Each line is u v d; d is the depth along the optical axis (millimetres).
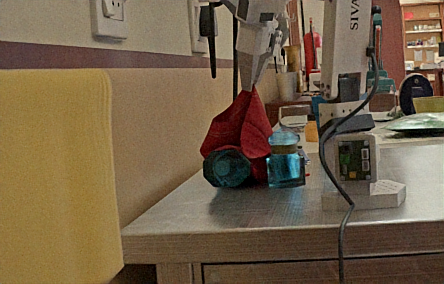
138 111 838
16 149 358
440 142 1314
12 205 346
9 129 351
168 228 690
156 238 679
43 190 384
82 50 658
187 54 1144
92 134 461
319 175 962
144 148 854
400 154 1113
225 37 1566
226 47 1572
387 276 680
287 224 667
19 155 361
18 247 348
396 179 872
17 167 357
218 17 1486
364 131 767
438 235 633
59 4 606
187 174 1087
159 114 938
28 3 540
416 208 685
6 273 329
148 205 855
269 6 883
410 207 693
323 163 680
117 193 738
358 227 645
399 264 677
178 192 911
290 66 2781
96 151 465
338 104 752
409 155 1091
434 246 635
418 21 12977
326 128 760
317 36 5244
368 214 679
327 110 763
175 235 676
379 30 2306
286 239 658
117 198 737
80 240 437
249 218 710
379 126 1775
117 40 772
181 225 700
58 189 407
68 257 414
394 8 6328
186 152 1090
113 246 489
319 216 691
